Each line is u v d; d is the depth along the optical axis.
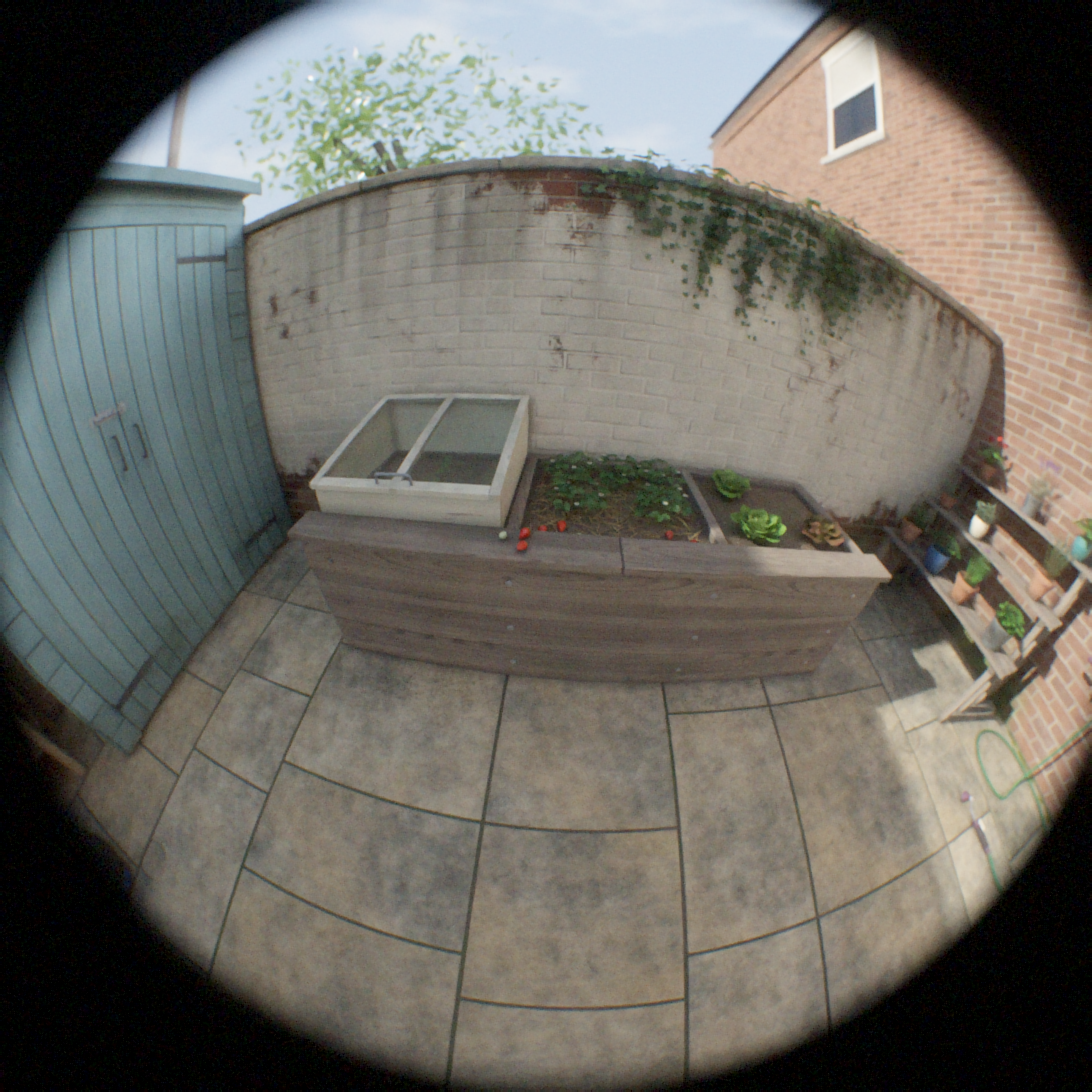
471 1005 0.302
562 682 1.298
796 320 1.173
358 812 0.760
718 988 0.319
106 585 0.586
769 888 0.570
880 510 1.644
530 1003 0.327
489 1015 0.282
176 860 0.331
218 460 1.218
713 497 1.437
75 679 0.366
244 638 1.214
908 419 1.310
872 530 1.726
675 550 1.012
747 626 1.106
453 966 0.403
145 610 0.777
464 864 0.690
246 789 0.680
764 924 0.468
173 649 0.908
